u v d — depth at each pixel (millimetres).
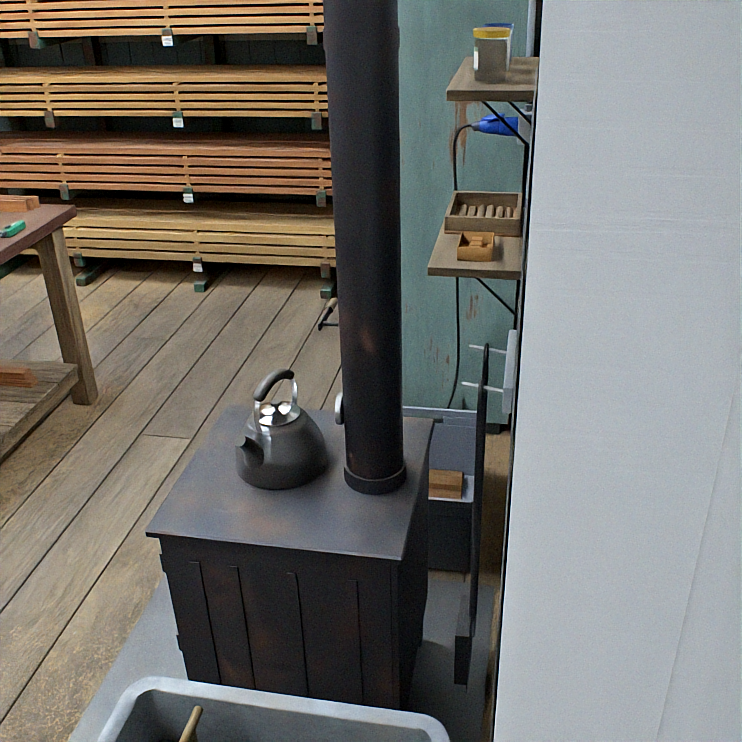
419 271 2835
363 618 1615
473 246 2046
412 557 1758
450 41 2457
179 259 4380
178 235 4313
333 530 1576
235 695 1144
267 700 1135
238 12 3709
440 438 2824
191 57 4441
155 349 3824
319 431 1745
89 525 2704
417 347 2979
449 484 2778
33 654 2220
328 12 1262
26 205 3019
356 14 1239
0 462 3039
